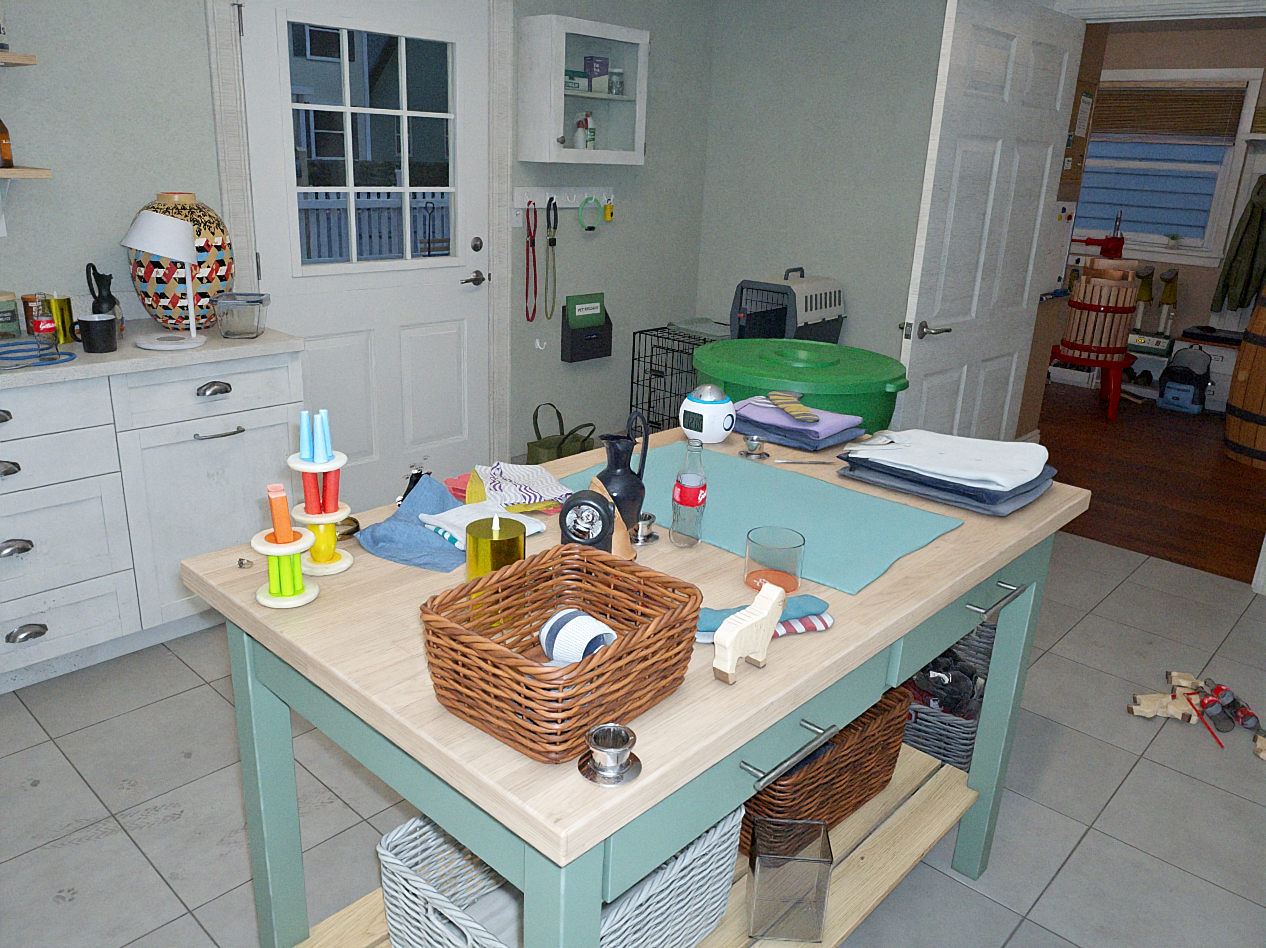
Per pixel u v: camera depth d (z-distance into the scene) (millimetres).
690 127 4796
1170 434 5769
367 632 1183
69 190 2847
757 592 1341
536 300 4328
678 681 1083
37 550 2502
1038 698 2816
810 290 4199
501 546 1163
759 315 4488
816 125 4471
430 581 1328
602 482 1380
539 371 4451
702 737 1001
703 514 1609
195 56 3013
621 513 1383
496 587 1089
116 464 2590
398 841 1495
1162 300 6687
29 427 2409
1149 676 2966
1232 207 6430
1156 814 2323
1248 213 6264
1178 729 2686
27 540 2469
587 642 1062
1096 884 2084
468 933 1330
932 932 1935
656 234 4808
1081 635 3211
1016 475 1681
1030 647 1931
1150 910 2015
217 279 2872
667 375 4964
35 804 2177
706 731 1012
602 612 1171
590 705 935
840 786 1852
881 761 1950
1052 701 2803
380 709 1035
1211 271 6610
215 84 3059
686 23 4592
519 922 1623
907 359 3278
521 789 907
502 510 1571
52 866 1996
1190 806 2357
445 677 1003
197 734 2464
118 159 2924
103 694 2617
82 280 2935
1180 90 6538
